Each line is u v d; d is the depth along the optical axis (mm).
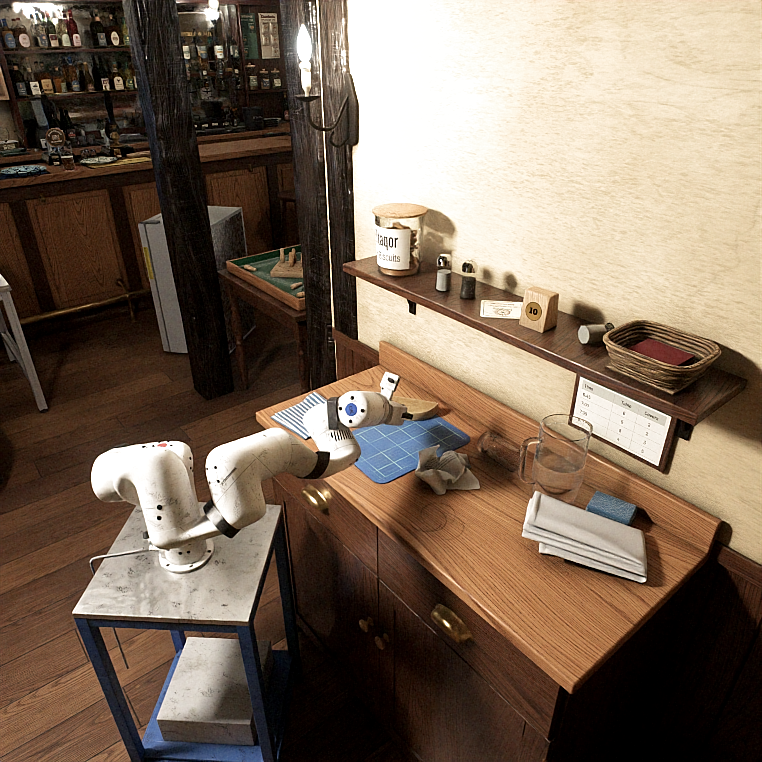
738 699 1266
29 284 4033
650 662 1321
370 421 1211
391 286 1459
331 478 1401
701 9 918
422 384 1740
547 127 1194
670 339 1088
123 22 5352
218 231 3585
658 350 1057
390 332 1837
